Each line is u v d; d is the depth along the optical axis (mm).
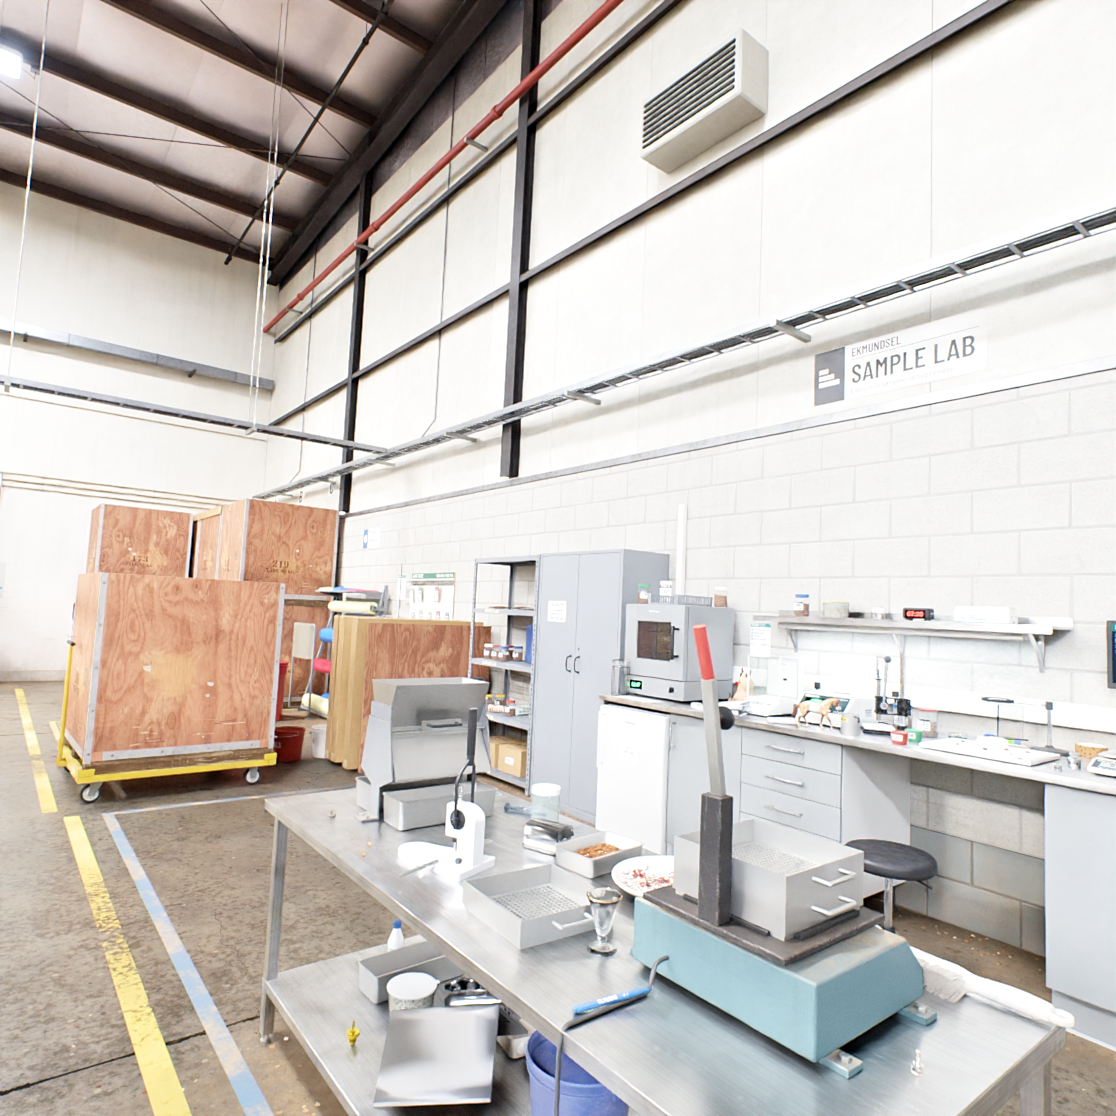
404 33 8324
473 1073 1704
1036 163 3427
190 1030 2329
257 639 5418
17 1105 1956
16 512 10880
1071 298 3265
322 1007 2142
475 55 8027
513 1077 1861
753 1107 961
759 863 1317
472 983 2229
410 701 2202
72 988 2543
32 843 3971
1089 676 3094
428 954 2417
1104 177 3204
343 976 2325
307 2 7985
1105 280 3168
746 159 4831
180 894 3384
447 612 7436
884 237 4004
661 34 5609
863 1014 1124
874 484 3931
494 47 7699
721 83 4656
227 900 3341
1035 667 3258
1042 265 3370
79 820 4403
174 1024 2358
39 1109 1945
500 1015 1845
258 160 10579
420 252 8725
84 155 10248
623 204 5799
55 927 2996
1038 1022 1204
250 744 5361
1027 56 3498
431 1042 1788
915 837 3606
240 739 5319
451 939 1407
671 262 5312
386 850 1900
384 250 9508
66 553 11253
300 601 9479
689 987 1226
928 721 3327
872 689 3790
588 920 1431
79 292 11470
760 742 3592
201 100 9407
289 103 9469
